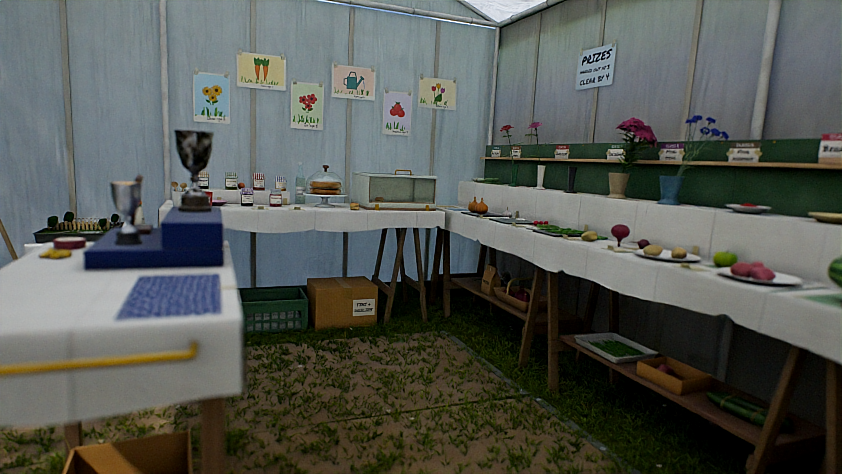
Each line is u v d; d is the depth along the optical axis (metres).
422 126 3.740
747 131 2.067
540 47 3.366
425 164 3.795
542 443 2.003
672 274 1.717
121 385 0.900
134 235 1.376
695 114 2.290
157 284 1.180
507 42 3.738
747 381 2.084
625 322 2.697
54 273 1.237
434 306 3.816
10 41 2.819
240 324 0.960
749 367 2.076
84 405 0.879
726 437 2.123
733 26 2.119
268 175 3.417
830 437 1.330
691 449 2.017
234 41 3.211
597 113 2.873
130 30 3.008
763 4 2.001
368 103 3.576
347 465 1.797
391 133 3.661
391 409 2.217
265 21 3.261
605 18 2.804
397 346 2.969
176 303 1.042
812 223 1.566
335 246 3.659
